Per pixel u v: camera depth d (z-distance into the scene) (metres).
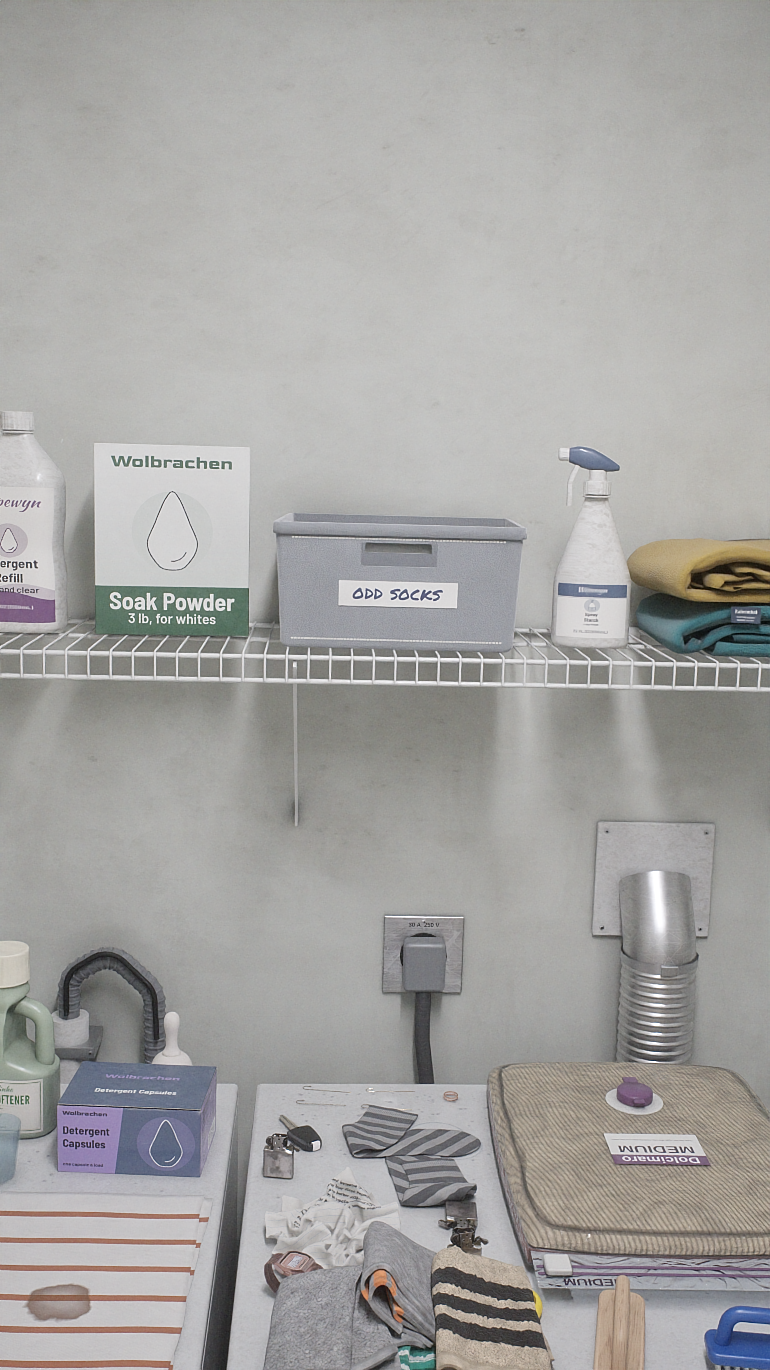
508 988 1.992
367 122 1.786
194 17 1.755
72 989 1.900
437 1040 2.000
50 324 1.809
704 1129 1.653
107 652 1.576
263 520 1.864
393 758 1.927
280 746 1.917
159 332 1.817
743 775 1.955
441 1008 1.992
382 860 1.951
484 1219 1.544
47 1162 1.643
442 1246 1.489
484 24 1.772
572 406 1.858
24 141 1.771
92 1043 1.912
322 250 1.809
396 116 1.786
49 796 1.914
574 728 1.932
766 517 1.895
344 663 1.902
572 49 1.782
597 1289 1.421
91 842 1.928
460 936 1.969
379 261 1.815
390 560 1.841
